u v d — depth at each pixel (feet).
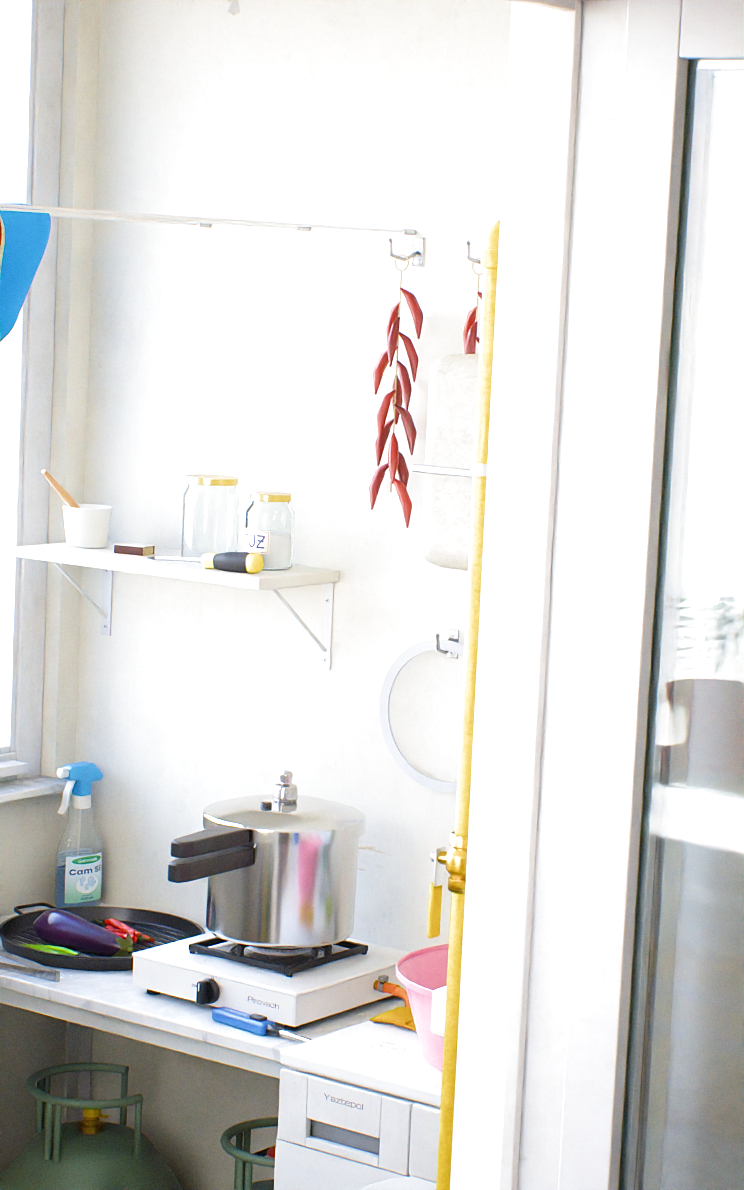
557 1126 8.151
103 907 14.374
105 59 14.325
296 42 13.561
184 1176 14.574
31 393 14.363
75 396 14.501
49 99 14.225
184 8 13.977
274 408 13.817
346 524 13.597
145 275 14.269
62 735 14.719
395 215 13.277
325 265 13.556
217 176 13.928
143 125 14.201
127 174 14.292
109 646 14.616
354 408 13.513
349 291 13.478
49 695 14.683
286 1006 12.433
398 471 13.251
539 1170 8.202
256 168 13.772
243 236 13.855
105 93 14.342
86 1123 13.918
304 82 13.550
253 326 13.860
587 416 7.903
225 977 12.633
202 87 13.944
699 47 7.315
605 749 7.665
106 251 14.420
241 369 13.928
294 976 12.680
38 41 14.118
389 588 13.466
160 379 14.260
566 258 7.893
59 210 11.165
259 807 12.843
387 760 13.552
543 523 7.983
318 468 13.677
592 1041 7.763
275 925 12.700
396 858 13.564
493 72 12.875
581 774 8.007
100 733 14.702
